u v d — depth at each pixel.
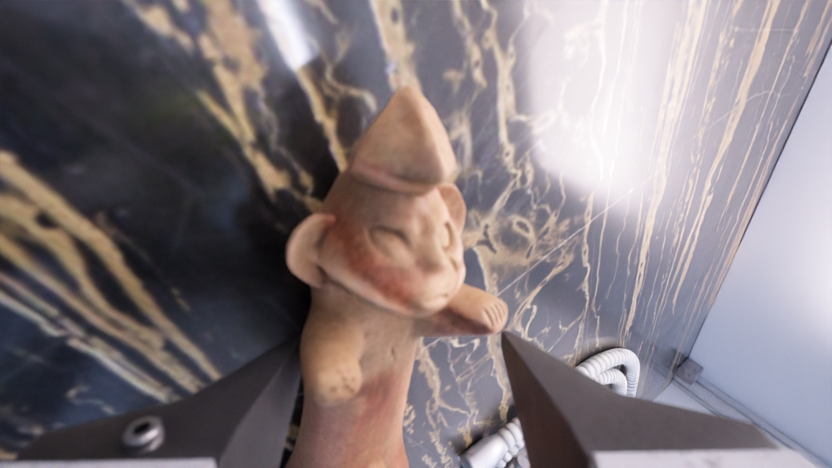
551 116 0.173
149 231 0.105
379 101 0.124
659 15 0.180
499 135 0.160
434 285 0.097
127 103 0.089
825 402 0.499
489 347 0.246
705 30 0.207
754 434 0.074
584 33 0.159
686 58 0.210
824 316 0.442
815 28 0.287
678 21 0.190
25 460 0.068
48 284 0.098
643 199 0.266
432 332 0.130
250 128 0.106
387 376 0.135
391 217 0.096
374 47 0.114
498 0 0.130
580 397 0.087
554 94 0.167
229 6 0.091
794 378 0.517
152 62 0.088
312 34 0.104
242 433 0.077
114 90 0.087
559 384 0.093
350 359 0.100
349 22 0.107
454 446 0.293
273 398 0.096
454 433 0.281
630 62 0.185
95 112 0.087
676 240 0.344
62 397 0.114
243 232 0.120
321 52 0.107
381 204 0.097
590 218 0.238
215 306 0.127
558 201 0.209
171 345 0.125
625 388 0.445
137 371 0.123
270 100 0.106
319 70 0.109
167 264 0.112
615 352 0.378
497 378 0.276
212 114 0.100
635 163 0.236
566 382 0.094
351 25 0.108
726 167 0.325
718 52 0.226
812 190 0.386
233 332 0.135
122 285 0.108
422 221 0.098
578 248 0.248
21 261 0.093
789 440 0.576
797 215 0.409
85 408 0.119
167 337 0.123
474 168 0.162
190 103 0.096
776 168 0.402
